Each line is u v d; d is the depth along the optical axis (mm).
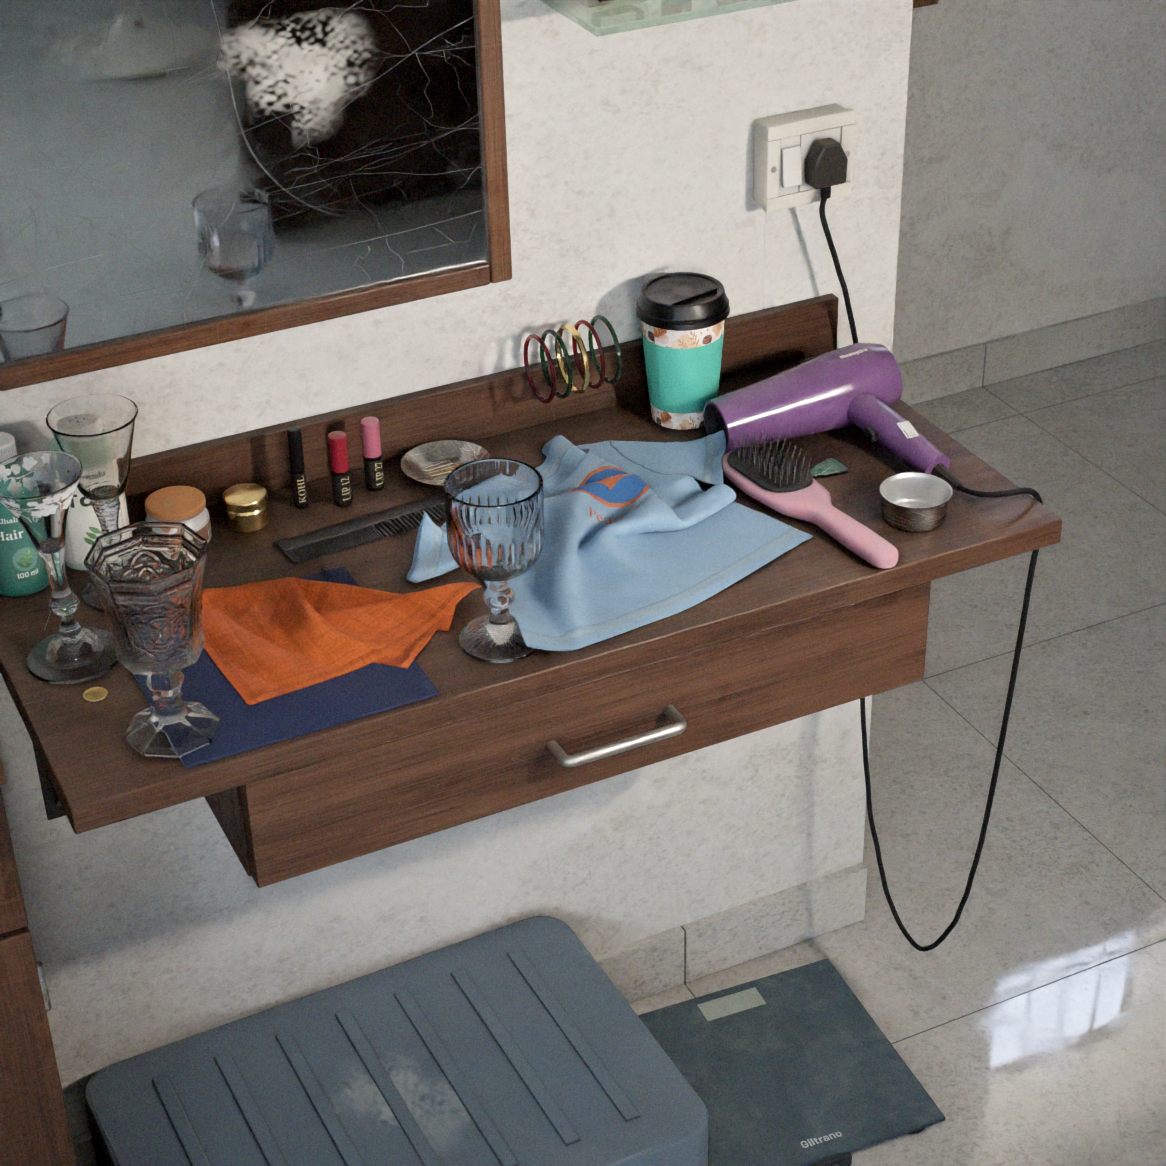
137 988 2261
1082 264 3884
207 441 1987
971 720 3053
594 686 1808
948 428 3776
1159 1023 2542
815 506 1946
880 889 2753
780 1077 2449
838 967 2634
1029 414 3812
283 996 2355
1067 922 2693
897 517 1935
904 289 3731
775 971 2631
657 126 2043
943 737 3021
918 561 1898
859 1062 2466
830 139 2086
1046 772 2949
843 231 2197
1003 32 3566
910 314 3763
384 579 1893
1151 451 3690
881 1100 2417
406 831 1793
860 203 2190
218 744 1690
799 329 2211
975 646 3208
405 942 2397
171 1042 2316
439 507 1990
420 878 2362
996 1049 2512
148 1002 2276
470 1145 2152
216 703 1737
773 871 2605
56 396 1905
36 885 2143
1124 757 2973
